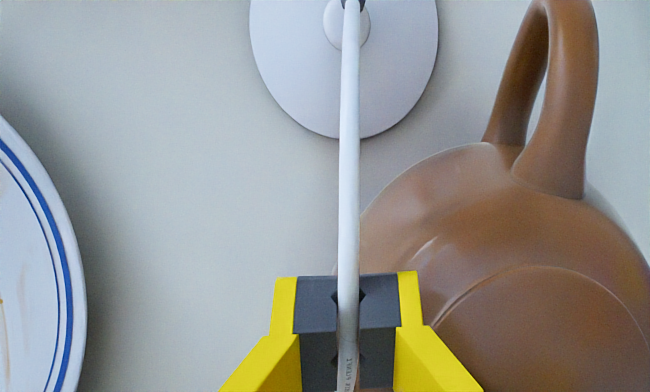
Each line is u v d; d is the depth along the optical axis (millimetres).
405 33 262
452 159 214
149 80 257
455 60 283
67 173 255
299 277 142
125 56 254
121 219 261
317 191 276
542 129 191
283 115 270
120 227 261
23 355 248
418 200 199
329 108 261
